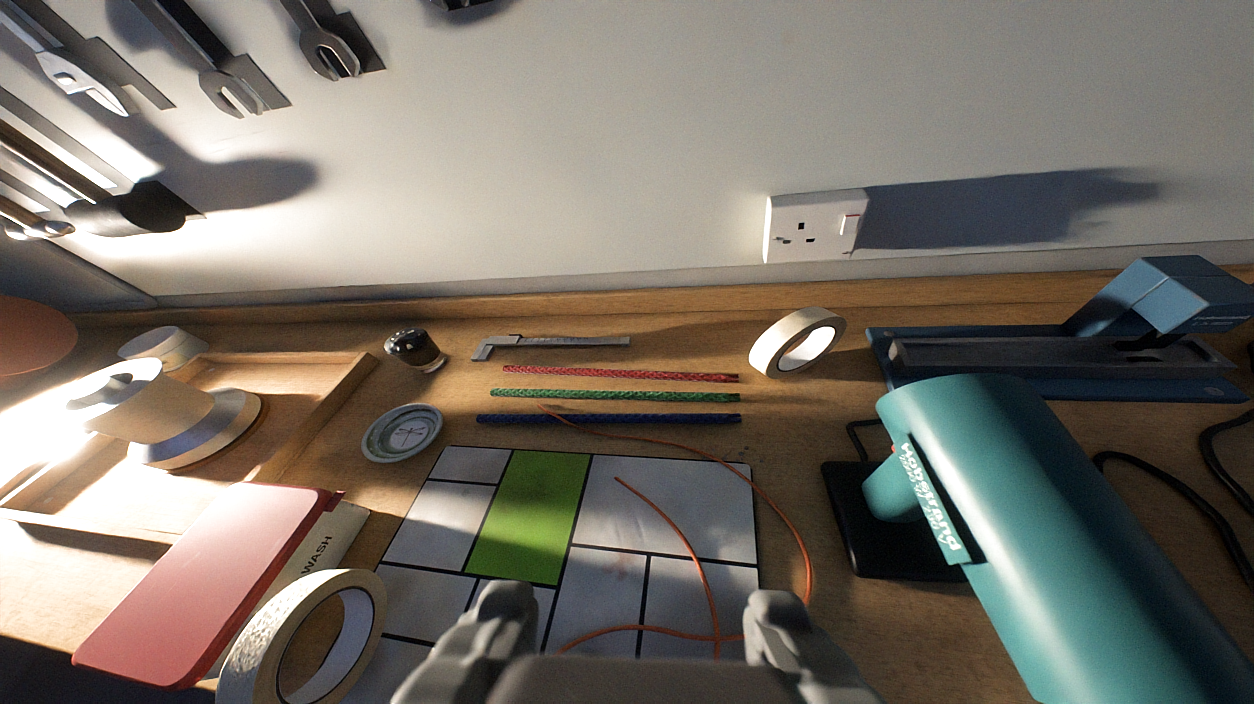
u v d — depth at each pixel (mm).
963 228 412
